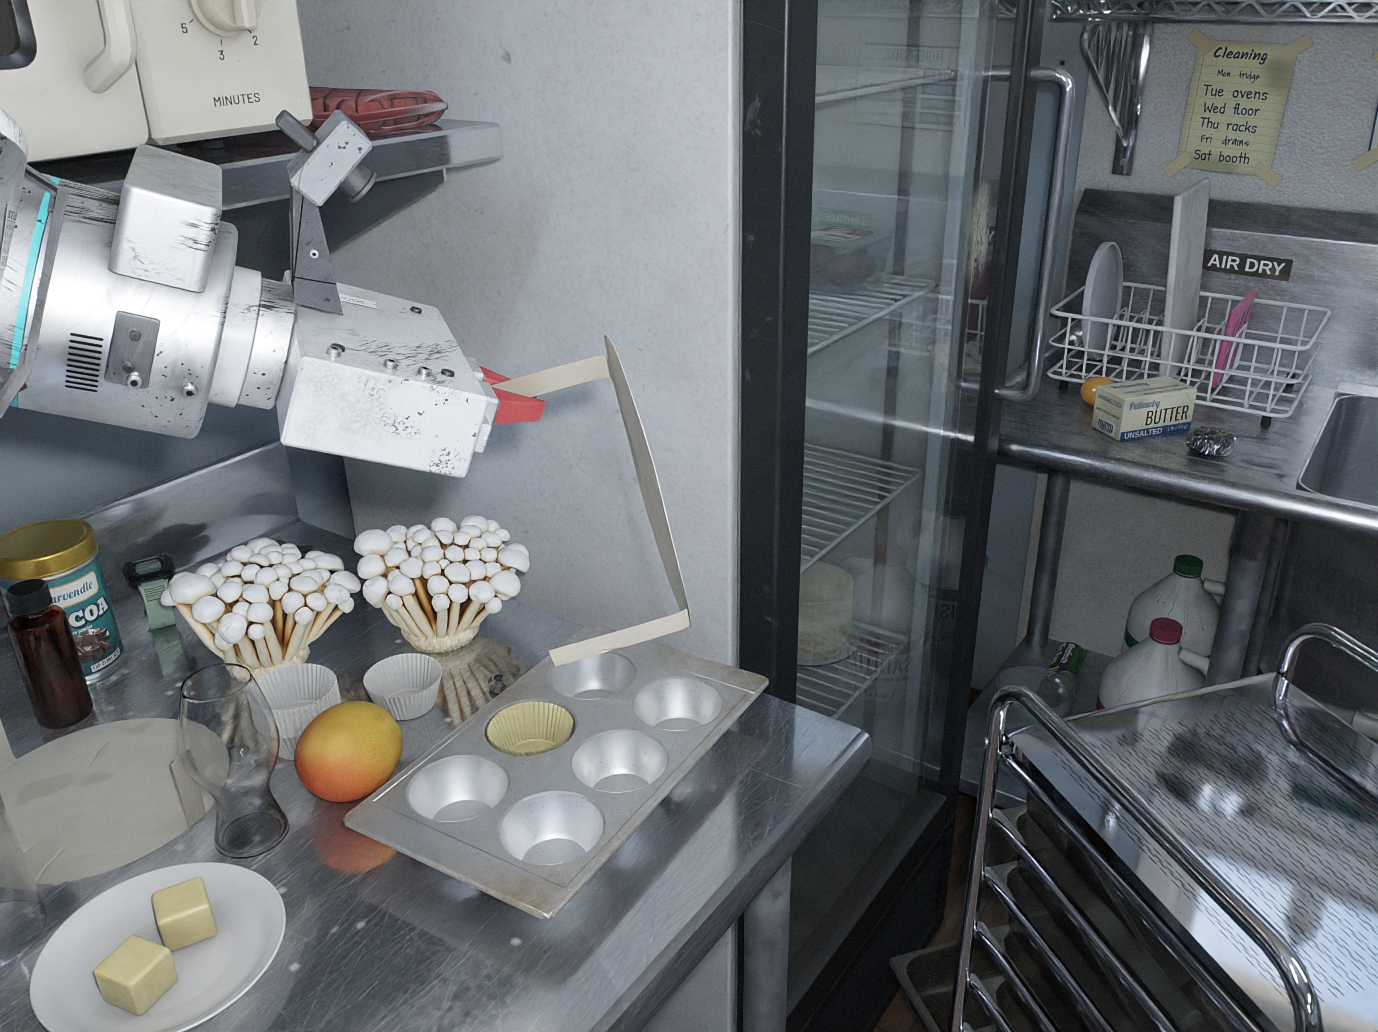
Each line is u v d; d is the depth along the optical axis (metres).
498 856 0.741
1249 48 1.661
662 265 0.963
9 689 0.987
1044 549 2.041
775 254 0.895
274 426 1.291
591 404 1.071
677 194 0.927
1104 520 2.067
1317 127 1.649
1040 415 1.632
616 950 0.712
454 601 0.971
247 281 0.485
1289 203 1.707
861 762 0.908
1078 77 1.818
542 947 0.715
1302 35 1.618
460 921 0.736
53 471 1.089
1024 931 1.004
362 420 0.470
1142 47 1.741
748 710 0.945
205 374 0.459
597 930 0.727
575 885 0.716
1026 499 2.146
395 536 1.042
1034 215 1.941
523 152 1.006
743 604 1.052
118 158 0.740
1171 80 1.739
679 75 0.885
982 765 1.004
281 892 0.761
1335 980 0.741
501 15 0.964
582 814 0.795
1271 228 1.699
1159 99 1.758
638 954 0.708
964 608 1.540
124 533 1.119
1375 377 1.684
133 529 1.126
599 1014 0.667
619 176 0.955
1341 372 1.708
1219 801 0.905
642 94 0.911
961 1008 1.129
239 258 1.107
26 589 0.890
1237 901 0.712
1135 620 1.869
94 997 0.673
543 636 1.056
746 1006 1.040
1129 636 1.890
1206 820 0.885
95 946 0.707
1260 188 1.722
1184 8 1.692
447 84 1.028
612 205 0.970
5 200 0.370
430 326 0.560
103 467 1.131
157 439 1.173
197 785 0.818
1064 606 2.178
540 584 1.212
